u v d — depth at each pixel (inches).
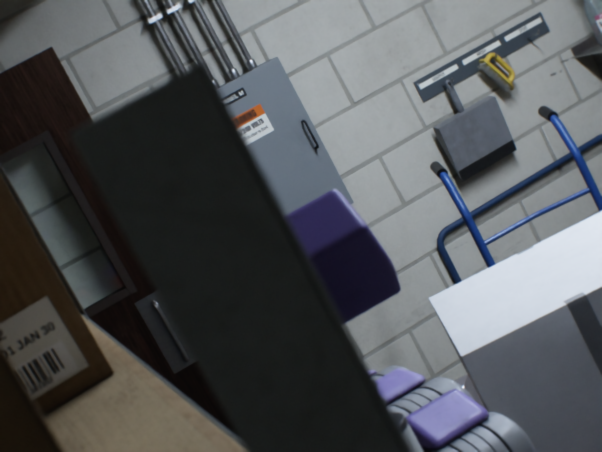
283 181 158.04
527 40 171.84
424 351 169.17
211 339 11.13
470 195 170.36
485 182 170.96
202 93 11.03
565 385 69.07
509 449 44.37
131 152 10.86
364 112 165.46
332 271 35.51
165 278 10.99
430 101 168.14
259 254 11.23
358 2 164.68
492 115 167.36
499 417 45.42
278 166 157.78
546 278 74.16
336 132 164.40
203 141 11.05
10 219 31.90
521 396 69.15
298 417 11.39
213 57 159.20
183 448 23.68
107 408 29.67
